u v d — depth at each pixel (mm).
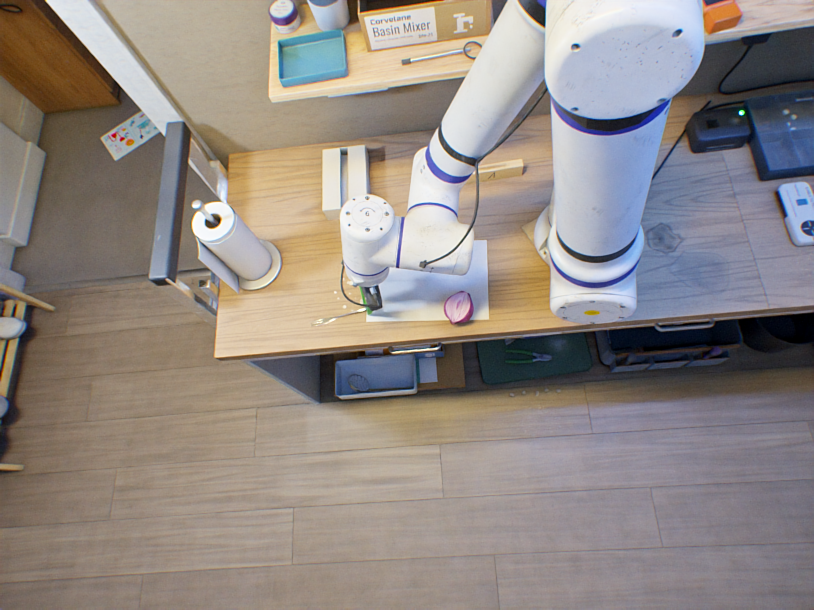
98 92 2711
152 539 2031
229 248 1202
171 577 1976
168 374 2250
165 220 1247
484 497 1936
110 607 1968
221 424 2149
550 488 1919
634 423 1959
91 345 2341
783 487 1834
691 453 1903
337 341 1301
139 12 1099
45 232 2576
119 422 2205
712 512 1834
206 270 2394
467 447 2002
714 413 1938
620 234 802
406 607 1848
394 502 1968
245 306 1364
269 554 1961
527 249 1322
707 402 1954
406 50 1025
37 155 2682
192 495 2067
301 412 2125
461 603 1832
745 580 1758
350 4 1083
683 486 1871
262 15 1117
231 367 2226
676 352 1868
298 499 2013
